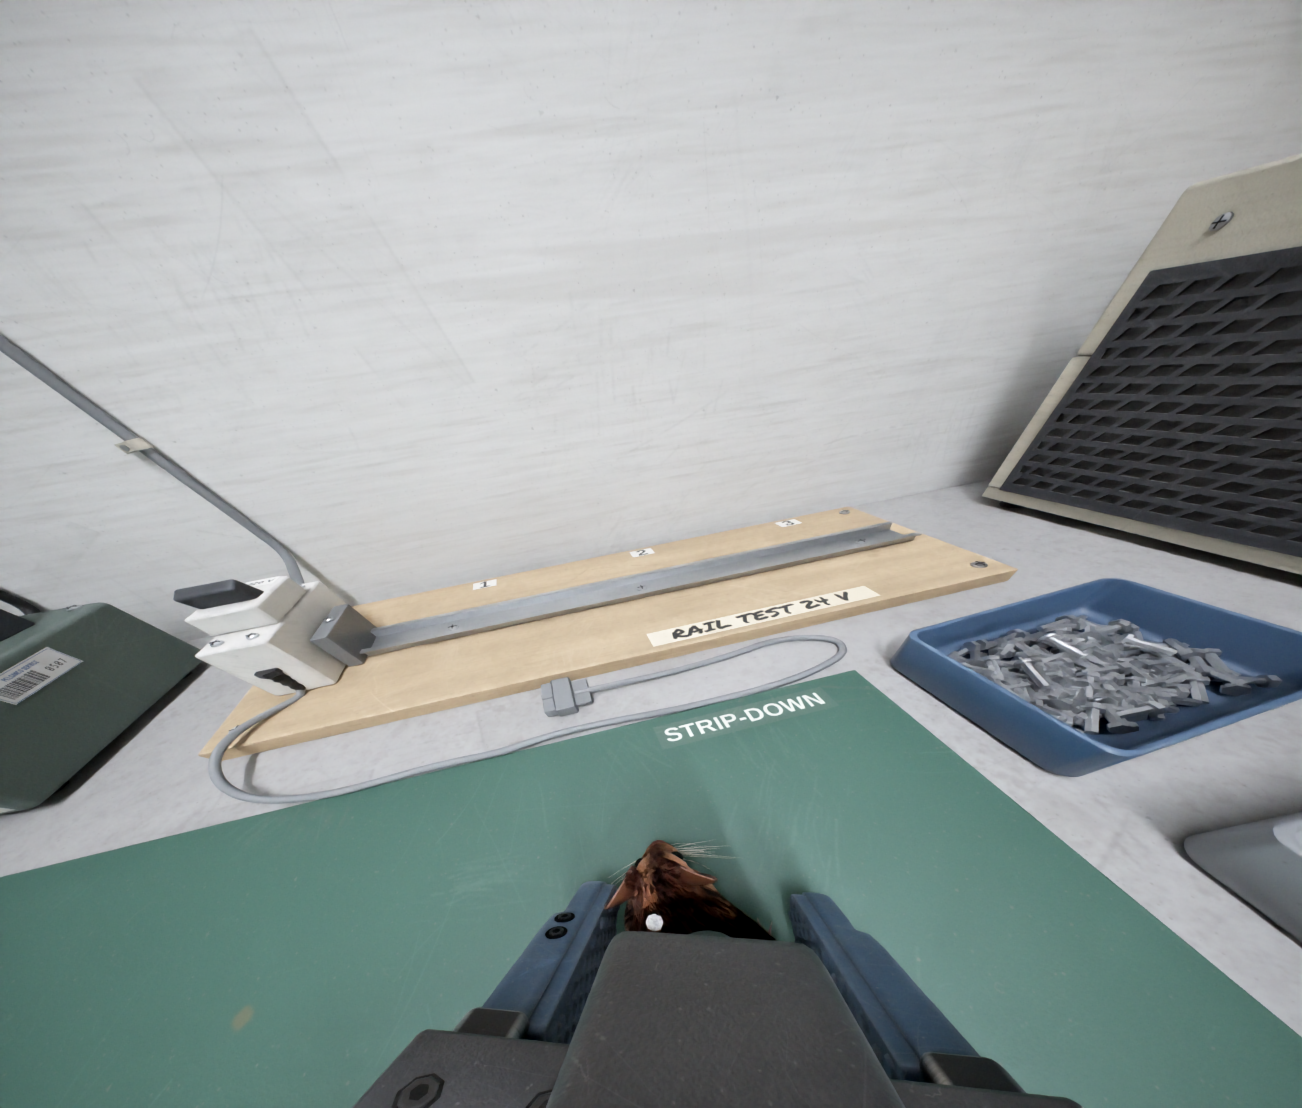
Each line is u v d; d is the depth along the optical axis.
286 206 0.162
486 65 0.147
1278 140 0.222
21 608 0.260
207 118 0.143
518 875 0.134
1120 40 0.179
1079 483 0.268
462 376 0.222
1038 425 0.279
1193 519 0.227
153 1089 0.102
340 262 0.177
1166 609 0.177
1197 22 0.180
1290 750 0.138
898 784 0.143
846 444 0.316
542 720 0.196
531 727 0.193
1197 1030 0.088
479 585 0.309
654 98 0.162
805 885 0.121
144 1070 0.105
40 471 0.212
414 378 0.217
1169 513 0.235
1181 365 0.211
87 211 0.152
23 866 0.165
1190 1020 0.089
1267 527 0.205
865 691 0.181
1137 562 0.241
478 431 0.246
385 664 0.235
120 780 0.199
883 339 0.258
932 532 0.307
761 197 0.192
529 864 0.137
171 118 0.141
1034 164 0.206
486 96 0.152
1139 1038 0.088
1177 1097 0.081
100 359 0.184
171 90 0.137
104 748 0.221
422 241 0.178
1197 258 0.194
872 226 0.211
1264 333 0.184
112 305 0.172
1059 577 0.238
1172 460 0.226
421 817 0.157
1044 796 0.136
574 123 0.162
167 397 0.200
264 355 0.196
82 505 0.228
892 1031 0.055
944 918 0.110
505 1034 0.053
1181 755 0.141
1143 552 0.248
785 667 0.204
